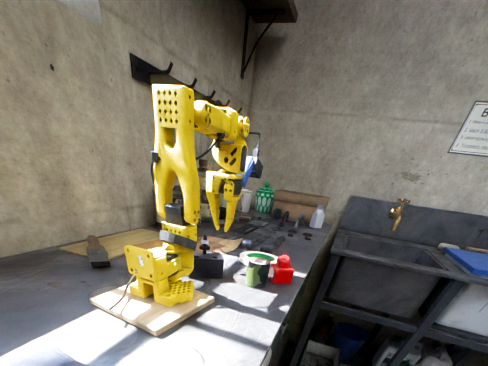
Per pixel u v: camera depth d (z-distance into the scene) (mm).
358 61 990
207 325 366
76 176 569
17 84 428
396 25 907
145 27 600
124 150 660
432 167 1084
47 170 512
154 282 354
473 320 938
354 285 1021
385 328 1588
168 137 309
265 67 1103
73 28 472
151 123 710
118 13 535
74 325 329
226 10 834
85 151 569
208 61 838
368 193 1222
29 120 459
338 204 1296
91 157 586
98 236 676
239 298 453
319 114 1124
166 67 693
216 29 821
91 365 273
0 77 406
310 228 1131
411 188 1150
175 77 733
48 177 518
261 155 1302
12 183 467
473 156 1019
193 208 345
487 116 945
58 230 573
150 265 327
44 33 437
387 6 891
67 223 587
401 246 1167
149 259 322
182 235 370
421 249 1143
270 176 1342
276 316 413
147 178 765
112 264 515
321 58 1024
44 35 438
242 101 1126
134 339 319
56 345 293
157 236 713
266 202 1293
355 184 1221
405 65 951
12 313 335
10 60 410
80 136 548
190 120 292
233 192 443
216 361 302
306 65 1051
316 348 1564
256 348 334
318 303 1079
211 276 510
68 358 263
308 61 1043
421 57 926
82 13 516
